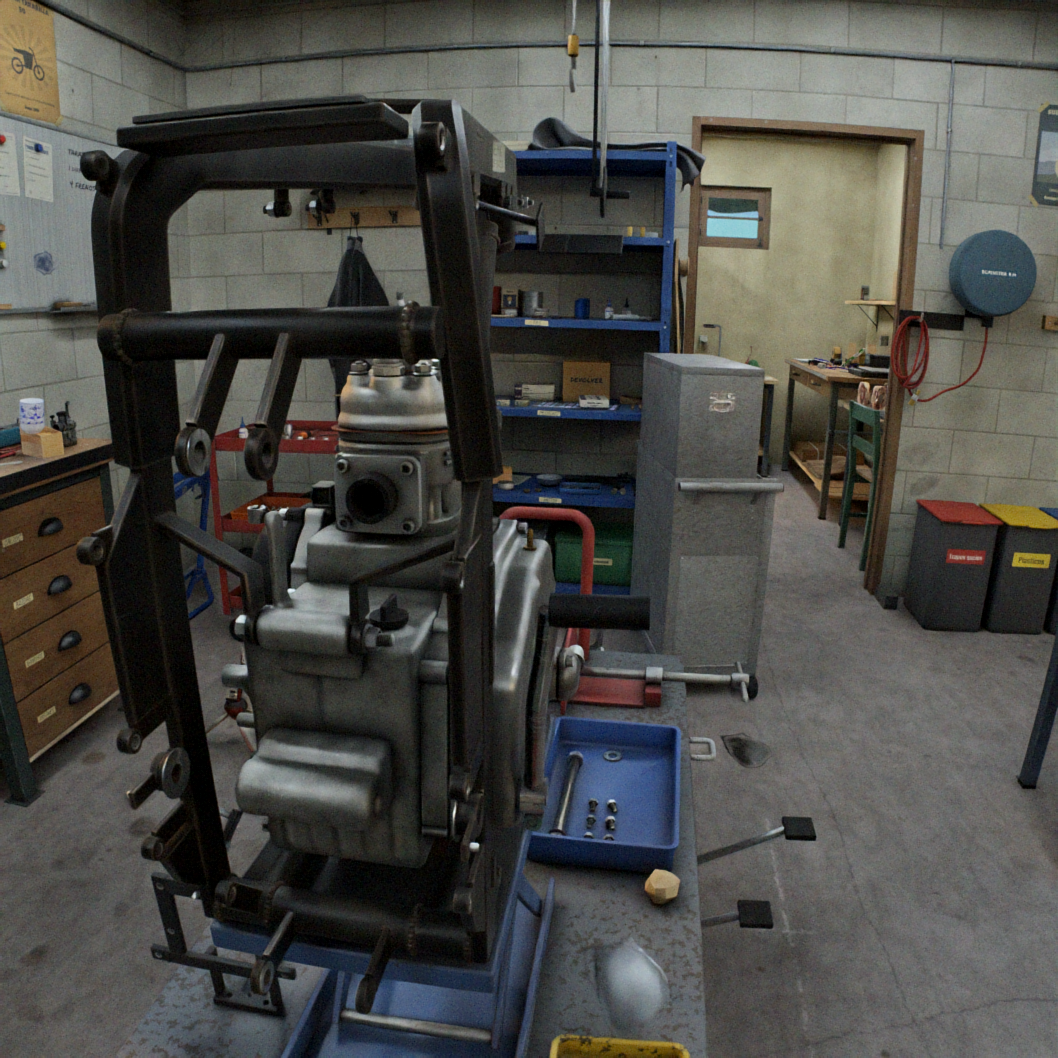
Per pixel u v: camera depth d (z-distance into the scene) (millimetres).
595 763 1281
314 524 625
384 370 573
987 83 2943
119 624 426
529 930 911
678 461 2441
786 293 6227
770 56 3041
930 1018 1354
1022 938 1536
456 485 618
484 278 862
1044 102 2929
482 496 419
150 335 377
